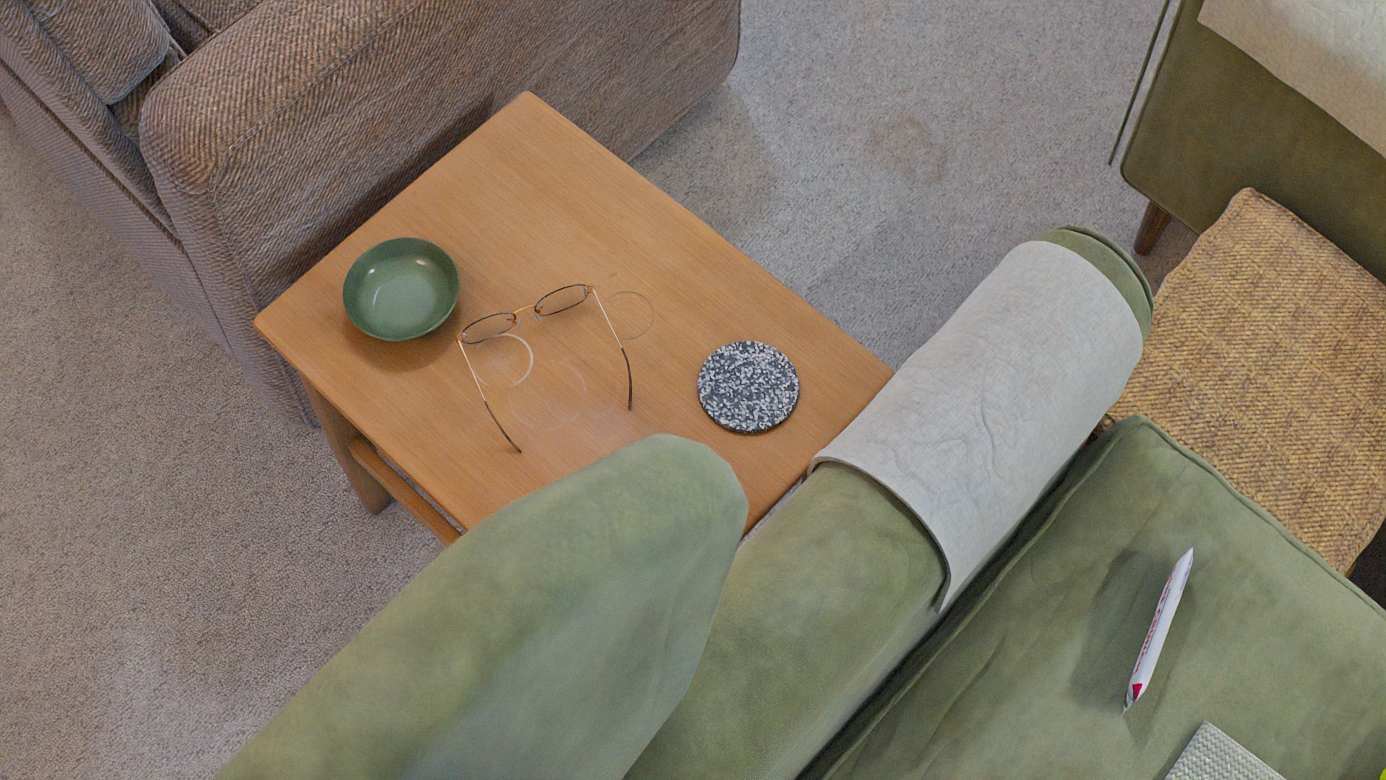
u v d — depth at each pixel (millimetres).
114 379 1859
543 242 1436
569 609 661
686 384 1367
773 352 1376
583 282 1416
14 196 1996
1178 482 1315
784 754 1067
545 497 691
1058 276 1180
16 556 1741
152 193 1490
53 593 1720
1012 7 2156
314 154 1391
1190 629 1244
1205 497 1307
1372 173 1494
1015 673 1224
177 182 1327
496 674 640
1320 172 1555
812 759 1225
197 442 1818
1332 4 1385
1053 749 1190
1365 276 1547
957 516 1104
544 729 742
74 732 1639
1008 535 1305
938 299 1919
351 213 1497
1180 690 1217
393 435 1341
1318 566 1280
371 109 1414
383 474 1586
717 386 1360
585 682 745
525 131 1498
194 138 1302
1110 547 1279
